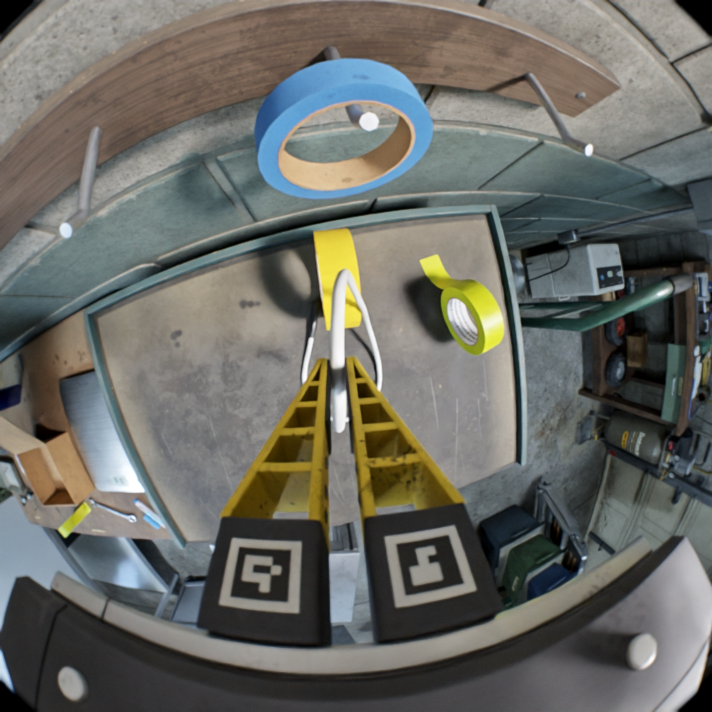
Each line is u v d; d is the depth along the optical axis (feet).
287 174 0.450
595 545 5.956
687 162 0.471
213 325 1.091
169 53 0.179
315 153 0.773
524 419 1.315
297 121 0.311
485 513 5.390
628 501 4.824
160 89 0.246
